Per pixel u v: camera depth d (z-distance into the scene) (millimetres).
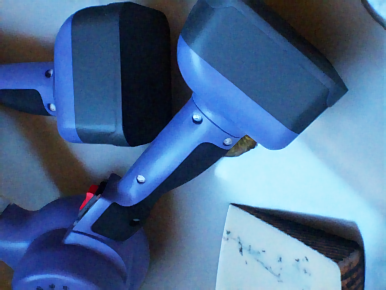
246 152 302
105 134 262
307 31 274
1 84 306
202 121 249
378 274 282
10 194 406
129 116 262
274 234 289
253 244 303
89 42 257
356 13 261
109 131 260
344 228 286
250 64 213
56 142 372
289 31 239
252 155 303
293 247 278
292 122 224
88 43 258
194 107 250
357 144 274
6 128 393
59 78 267
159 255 350
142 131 277
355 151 275
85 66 260
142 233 322
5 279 429
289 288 283
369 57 262
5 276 429
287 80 215
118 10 251
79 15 260
